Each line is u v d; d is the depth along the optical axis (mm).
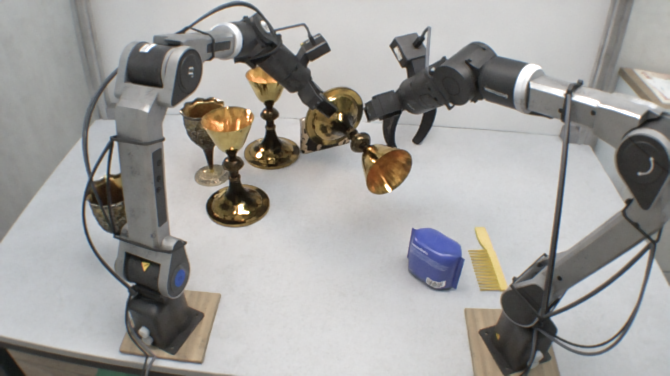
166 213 642
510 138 1251
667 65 1228
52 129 1459
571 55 1133
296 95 1253
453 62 585
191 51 577
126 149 578
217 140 865
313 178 1087
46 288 800
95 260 864
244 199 973
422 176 1104
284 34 1152
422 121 1207
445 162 1151
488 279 855
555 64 1151
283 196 1034
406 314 797
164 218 639
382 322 783
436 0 1080
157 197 613
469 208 1018
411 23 1118
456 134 1255
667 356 712
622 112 448
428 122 1193
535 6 1067
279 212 992
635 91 1158
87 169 657
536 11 1074
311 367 712
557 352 733
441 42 1142
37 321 740
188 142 1192
